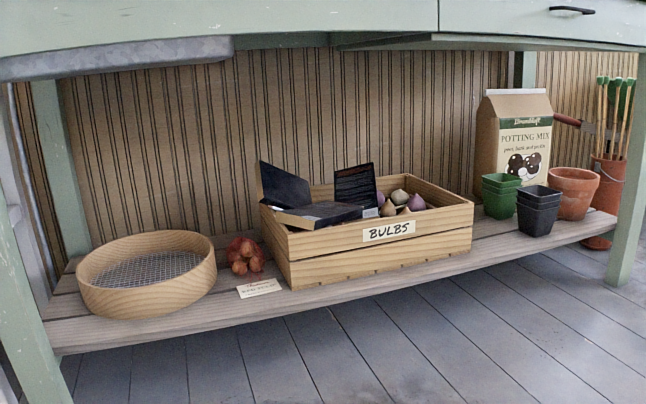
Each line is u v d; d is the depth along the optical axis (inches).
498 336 39.42
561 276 49.43
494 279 50.16
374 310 45.45
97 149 43.84
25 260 40.11
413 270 37.36
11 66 22.74
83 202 44.84
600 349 35.59
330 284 35.72
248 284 36.05
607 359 34.12
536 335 38.91
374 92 52.78
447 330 41.10
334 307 46.43
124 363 37.57
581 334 38.16
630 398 29.18
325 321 43.90
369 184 41.10
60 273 46.04
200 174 48.52
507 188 45.88
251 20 24.22
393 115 54.57
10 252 23.40
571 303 43.55
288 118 50.10
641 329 37.42
